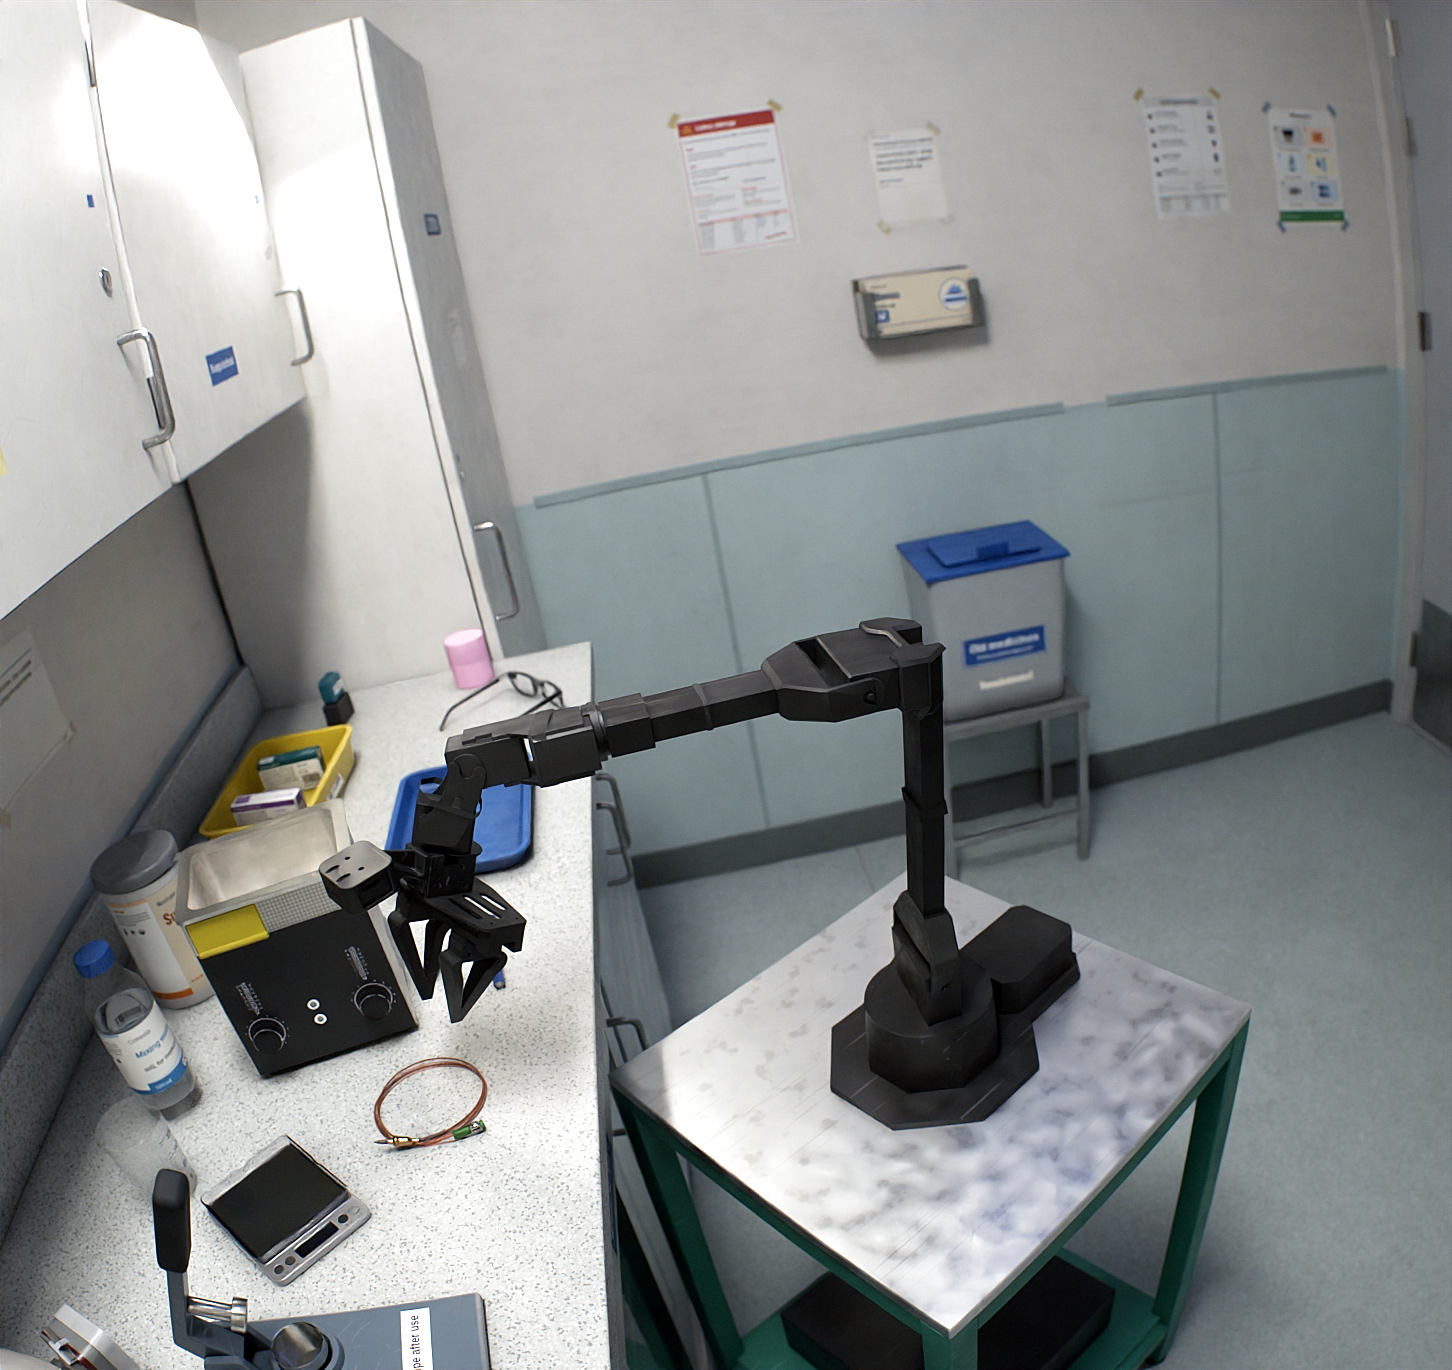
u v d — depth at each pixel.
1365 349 2.355
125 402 0.927
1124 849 2.504
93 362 0.862
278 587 1.722
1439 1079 1.618
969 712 2.338
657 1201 1.174
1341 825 2.382
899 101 2.042
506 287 2.120
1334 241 2.235
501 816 1.328
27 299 0.739
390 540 1.716
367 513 1.693
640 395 2.245
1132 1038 1.002
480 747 0.798
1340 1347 1.214
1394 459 2.485
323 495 1.672
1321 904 2.152
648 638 2.464
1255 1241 1.452
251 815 1.345
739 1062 1.085
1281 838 2.398
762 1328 1.377
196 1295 0.694
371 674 1.803
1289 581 2.592
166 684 1.472
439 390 1.648
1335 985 1.923
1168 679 2.662
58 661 1.166
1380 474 2.498
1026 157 2.112
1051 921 1.114
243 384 1.276
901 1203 0.881
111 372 0.900
